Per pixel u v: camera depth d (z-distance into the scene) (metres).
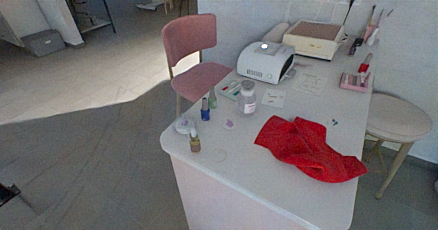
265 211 0.548
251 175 0.521
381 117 0.991
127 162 1.515
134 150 1.599
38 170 1.492
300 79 0.847
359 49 1.036
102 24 3.421
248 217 0.622
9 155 1.610
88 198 1.314
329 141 0.595
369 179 1.337
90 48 3.161
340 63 0.936
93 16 3.302
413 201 1.220
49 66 2.752
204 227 0.913
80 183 1.398
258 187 0.496
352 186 0.488
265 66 0.806
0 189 1.293
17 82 2.464
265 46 0.860
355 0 1.090
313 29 1.011
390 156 1.461
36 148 1.654
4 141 1.728
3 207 1.291
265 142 0.594
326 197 0.471
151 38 3.377
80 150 1.620
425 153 1.336
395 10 1.038
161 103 2.039
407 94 1.209
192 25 1.395
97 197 1.317
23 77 2.551
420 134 0.920
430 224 1.123
